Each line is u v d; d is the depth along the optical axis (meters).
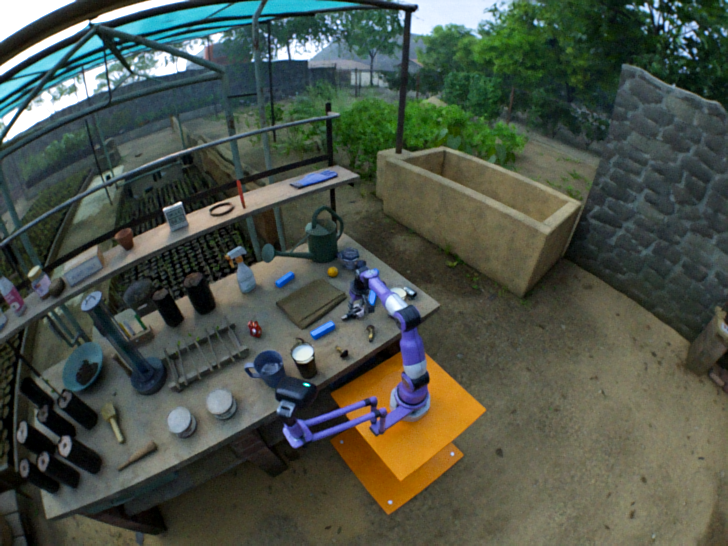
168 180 5.238
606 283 2.589
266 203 1.098
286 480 1.300
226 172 3.104
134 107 8.812
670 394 1.536
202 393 0.880
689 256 1.746
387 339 1.116
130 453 0.645
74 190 4.361
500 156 3.748
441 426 0.980
